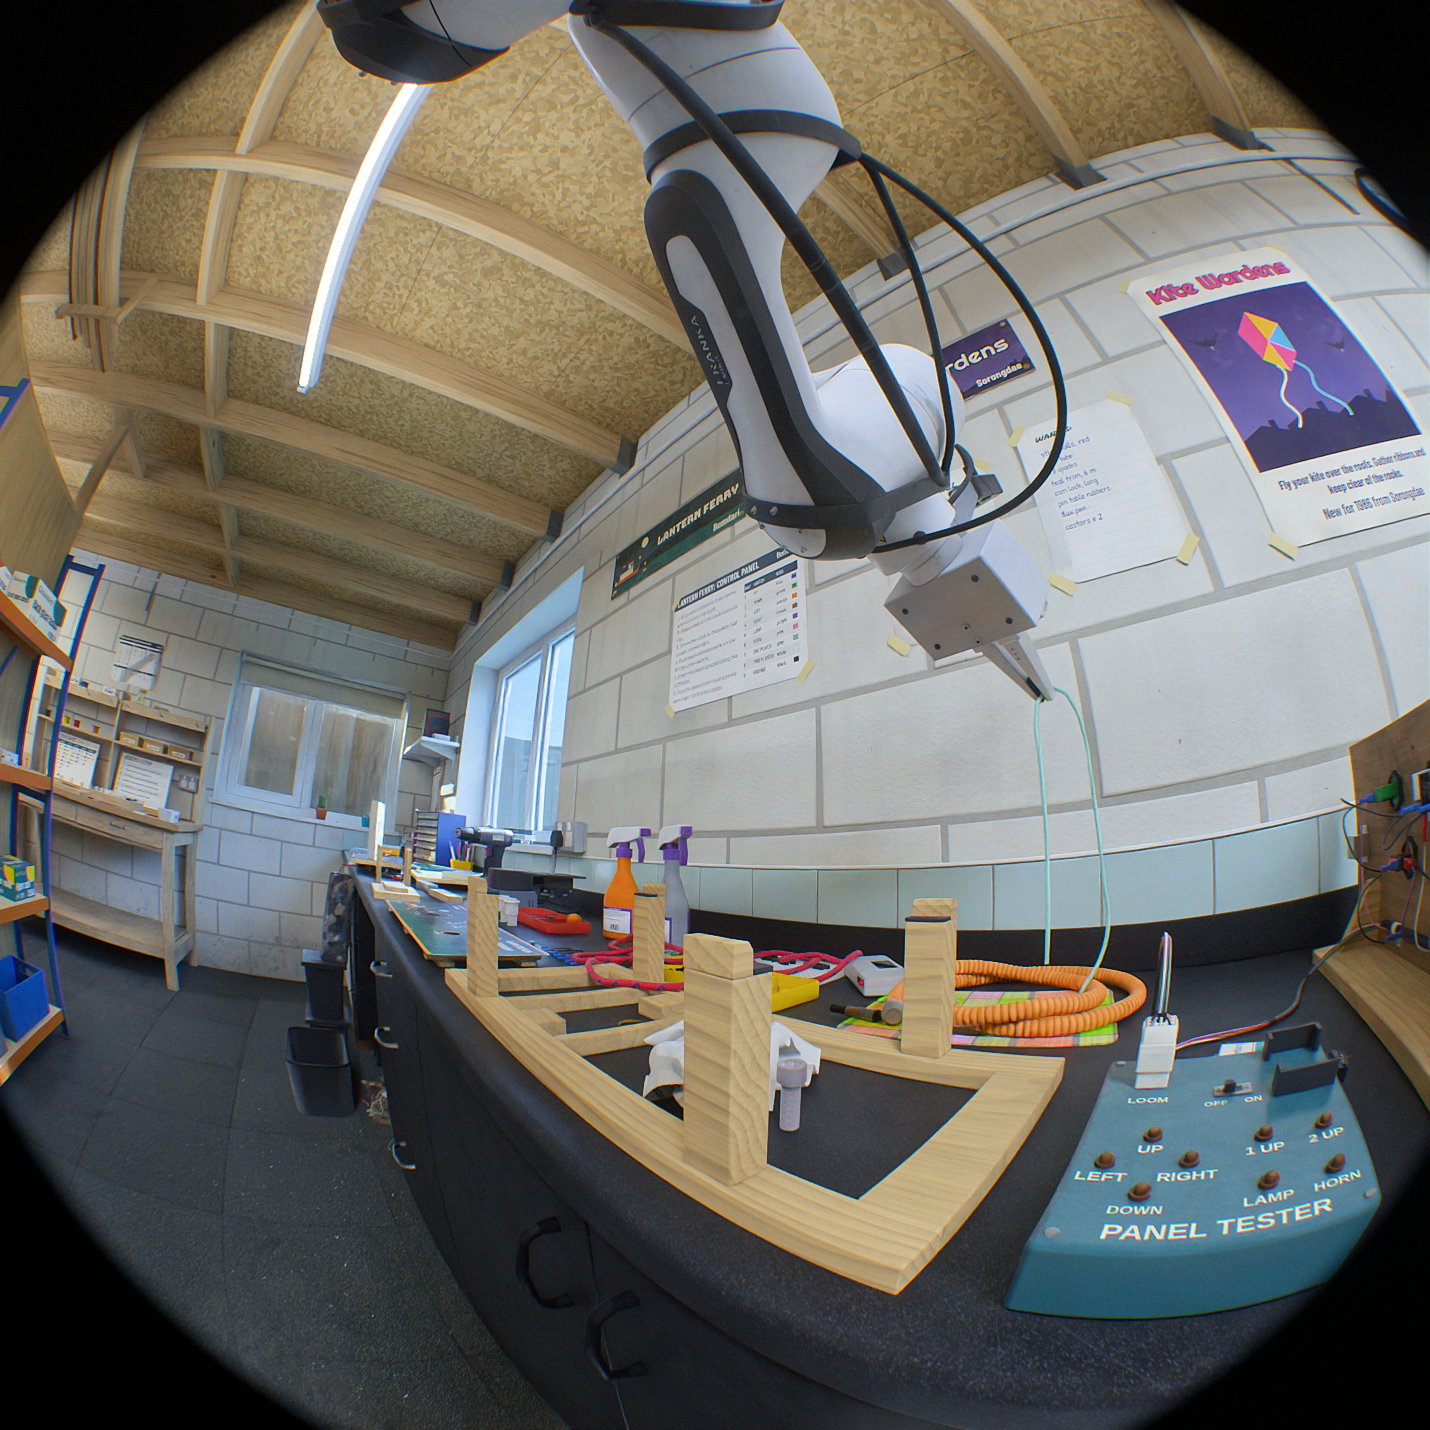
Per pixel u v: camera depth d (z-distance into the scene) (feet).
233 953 6.204
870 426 0.874
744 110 0.403
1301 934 0.918
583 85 1.644
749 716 3.396
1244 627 1.359
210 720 6.561
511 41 0.225
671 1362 0.383
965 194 2.487
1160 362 1.626
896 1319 0.250
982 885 2.034
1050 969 1.606
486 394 4.496
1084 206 1.834
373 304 3.282
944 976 1.018
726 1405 0.268
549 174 2.440
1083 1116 0.610
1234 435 1.352
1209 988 0.988
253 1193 1.461
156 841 4.579
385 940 2.226
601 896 4.191
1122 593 1.806
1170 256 1.437
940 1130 0.633
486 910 1.426
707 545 4.162
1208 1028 0.745
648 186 2.690
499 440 5.625
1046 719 2.004
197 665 6.762
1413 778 0.384
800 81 0.373
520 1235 0.649
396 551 7.041
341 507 6.386
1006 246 2.363
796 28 1.189
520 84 1.504
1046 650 2.054
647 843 3.925
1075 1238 0.229
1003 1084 0.758
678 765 3.835
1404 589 0.690
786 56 0.328
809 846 2.814
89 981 2.381
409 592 8.826
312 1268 1.058
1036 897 1.839
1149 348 1.668
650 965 1.785
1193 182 1.065
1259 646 1.300
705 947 0.663
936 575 1.338
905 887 2.310
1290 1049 0.339
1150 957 1.389
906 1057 0.997
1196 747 1.474
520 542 7.916
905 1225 0.393
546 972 1.786
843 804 2.714
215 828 6.605
